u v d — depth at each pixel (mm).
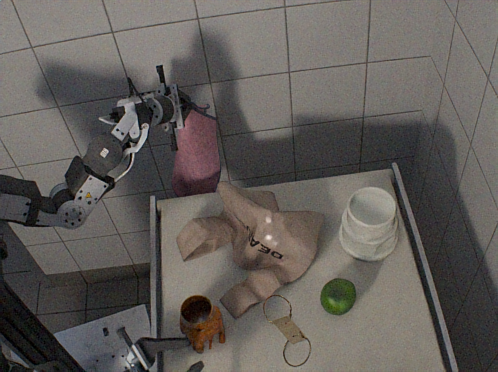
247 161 1729
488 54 1098
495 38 1051
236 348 1065
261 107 1562
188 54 1396
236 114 1573
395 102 1594
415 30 1399
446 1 1279
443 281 1629
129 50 1366
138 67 1410
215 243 1190
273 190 1277
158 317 1132
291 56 1433
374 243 1099
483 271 1295
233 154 1699
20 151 1592
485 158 1202
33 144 1576
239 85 1492
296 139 1675
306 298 1114
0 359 799
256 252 1131
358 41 1414
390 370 1011
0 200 994
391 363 1019
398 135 1703
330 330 1070
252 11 1316
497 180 1152
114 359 1489
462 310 1480
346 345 1049
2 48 1310
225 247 1200
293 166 1768
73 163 1087
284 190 1274
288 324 1074
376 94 1563
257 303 1117
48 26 1281
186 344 875
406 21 1375
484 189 1232
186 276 1167
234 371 1038
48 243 1958
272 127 1626
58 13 1257
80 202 1070
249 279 1141
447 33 1313
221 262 1180
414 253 1183
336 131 1665
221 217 1239
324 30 1378
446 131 1438
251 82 1488
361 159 1774
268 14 1327
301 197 1259
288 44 1403
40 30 1286
